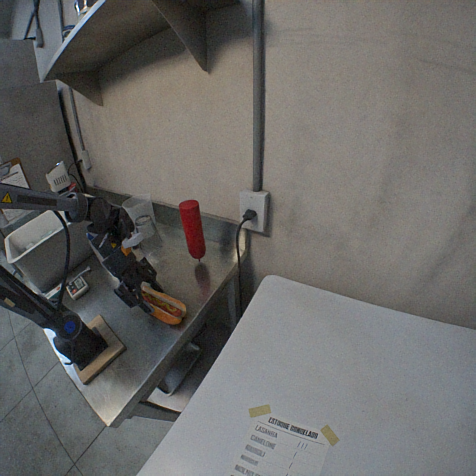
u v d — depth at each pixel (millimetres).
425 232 358
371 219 423
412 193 338
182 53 396
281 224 566
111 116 652
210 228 673
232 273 596
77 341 278
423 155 286
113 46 377
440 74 183
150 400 818
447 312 403
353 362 317
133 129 635
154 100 523
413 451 139
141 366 328
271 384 302
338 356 334
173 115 527
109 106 626
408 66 211
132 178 800
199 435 222
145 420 714
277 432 225
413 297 455
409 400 217
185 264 599
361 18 199
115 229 394
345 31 230
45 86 607
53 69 359
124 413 249
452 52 147
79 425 588
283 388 294
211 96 444
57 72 395
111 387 278
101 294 482
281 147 444
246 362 343
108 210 354
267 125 428
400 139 298
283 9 248
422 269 402
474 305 335
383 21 183
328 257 546
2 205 149
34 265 412
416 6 135
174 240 704
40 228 585
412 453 137
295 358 343
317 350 353
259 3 246
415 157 298
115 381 290
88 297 467
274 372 322
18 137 587
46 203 221
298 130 402
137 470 475
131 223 429
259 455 193
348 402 250
